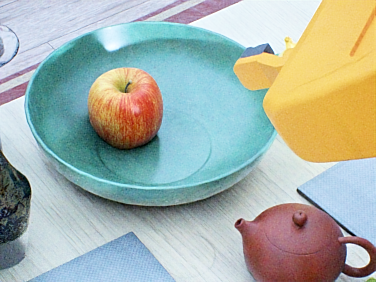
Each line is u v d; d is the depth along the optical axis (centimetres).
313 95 44.7
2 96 222.9
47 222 98.8
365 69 43.2
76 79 108.9
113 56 111.0
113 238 97.7
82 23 243.6
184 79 111.3
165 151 105.6
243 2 126.0
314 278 89.8
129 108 101.4
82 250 96.5
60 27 242.1
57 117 105.4
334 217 100.0
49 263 95.2
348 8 49.3
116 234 98.1
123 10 247.9
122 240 96.8
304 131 46.2
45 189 102.0
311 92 44.7
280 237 90.3
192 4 249.9
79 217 99.5
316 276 89.8
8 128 108.1
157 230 98.7
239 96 108.6
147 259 95.3
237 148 104.3
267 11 124.9
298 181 104.2
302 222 90.2
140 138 103.9
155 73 111.6
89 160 103.6
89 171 101.6
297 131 46.4
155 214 100.2
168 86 111.2
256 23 123.1
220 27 122.2
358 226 99.3
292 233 90.4
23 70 229.4
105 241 97.4
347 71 43.9
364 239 91.1
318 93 44.5
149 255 95.6
